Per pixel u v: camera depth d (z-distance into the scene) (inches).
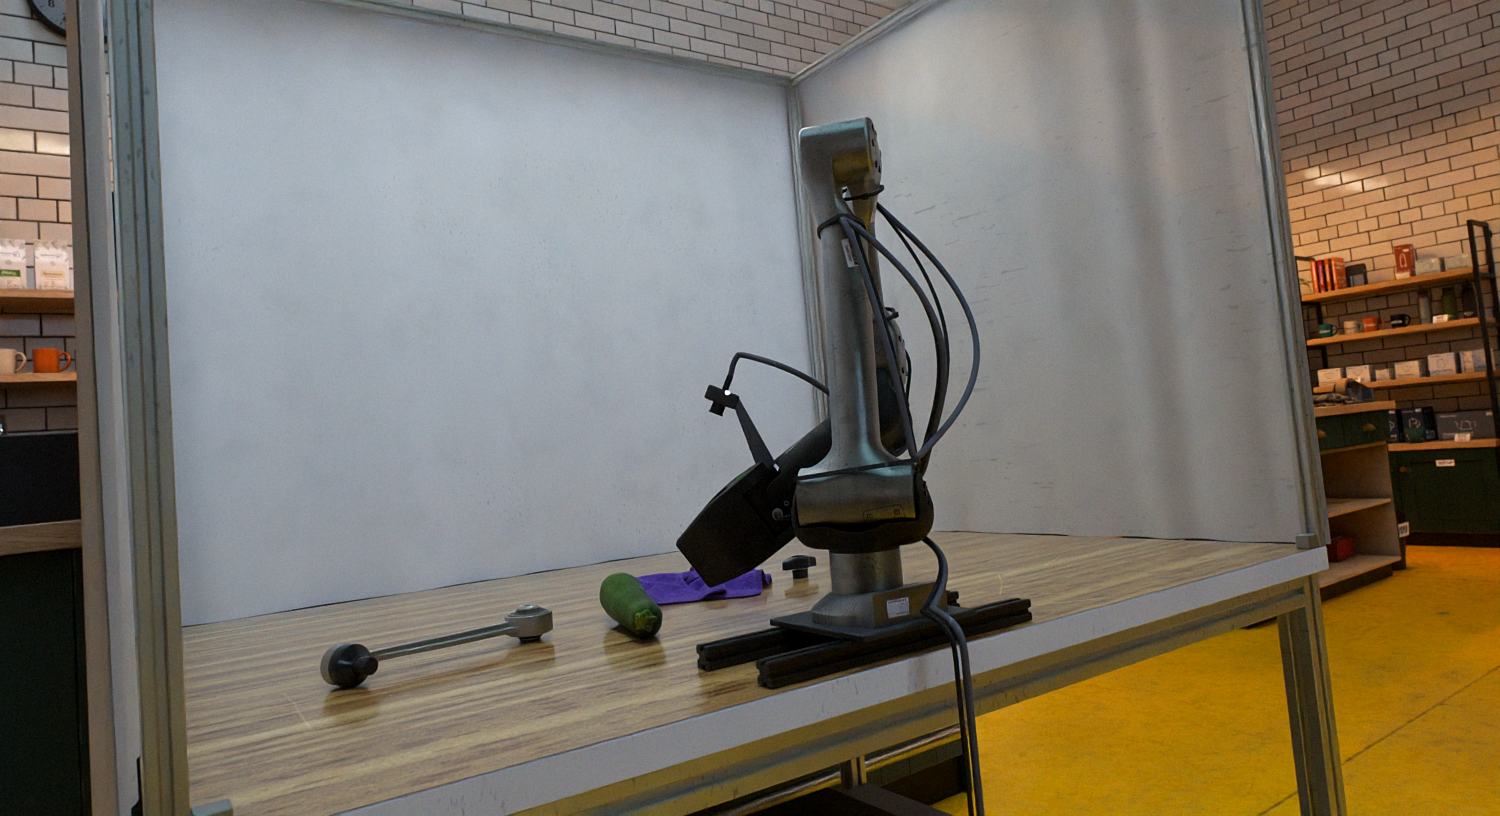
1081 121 58.41
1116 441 57.30
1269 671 129.71
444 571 61.47
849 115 76.14
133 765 22.71
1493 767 90.69
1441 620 149.98
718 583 38.22
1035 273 61.39
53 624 53.71
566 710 27.82
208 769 24.98
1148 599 38.13
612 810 25.21
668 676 30.99
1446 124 230.39
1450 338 231.15
